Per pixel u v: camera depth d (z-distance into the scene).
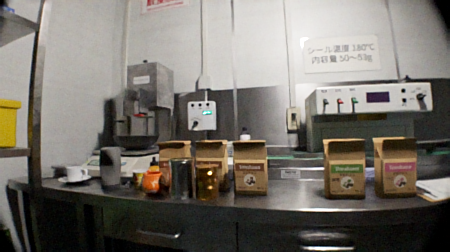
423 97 0.663
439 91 0.977
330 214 0.471
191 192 0.610
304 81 1.165
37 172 0.591
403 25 1.042
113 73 1.486
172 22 1.390
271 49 1.220
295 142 1.159
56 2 1.046
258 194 0.607
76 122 1.195
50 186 0.702
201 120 1.174
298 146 1.131
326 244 0.496
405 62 1.034
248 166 0.618
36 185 0.583
